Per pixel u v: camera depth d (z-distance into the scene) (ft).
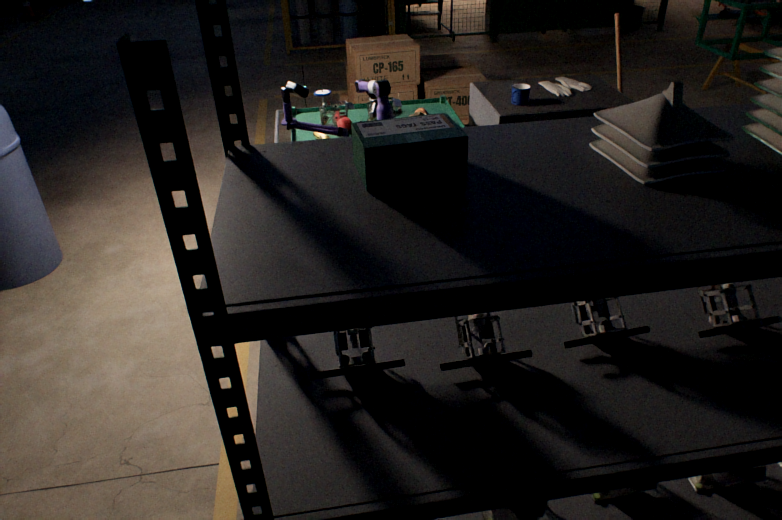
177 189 1.929
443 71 16.573
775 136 3.372
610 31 25.417
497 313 4.258
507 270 2.417
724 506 4.394
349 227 2.732
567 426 3.396
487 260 2.480
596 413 3.471
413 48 15.126
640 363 3.805
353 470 3.183
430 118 3.226
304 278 2.403
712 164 3.116
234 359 2.328
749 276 2.546
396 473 3.161
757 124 3.576
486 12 25.638
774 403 3.503
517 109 9.582
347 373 3.686
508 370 3.780
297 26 23.408
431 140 2.974
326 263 2.490
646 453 3.231
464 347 3.849
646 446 3.269
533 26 24.700
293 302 2.278
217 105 3.337
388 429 3.408
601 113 3.312
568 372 3.753
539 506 4.042
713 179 3.050
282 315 2.265
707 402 3.521
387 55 15.056
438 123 3.161
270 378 3.769
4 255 10.534
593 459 3.206
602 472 3.141
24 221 10.573
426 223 2.746
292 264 2.489
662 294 4.398
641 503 4.430
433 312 2.374
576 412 3.481
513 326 4.135
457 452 3.265
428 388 3.667
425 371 3.789
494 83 10.725
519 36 24.910
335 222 2.773
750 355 3.842
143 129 1.812
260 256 2.546
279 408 3.559
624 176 3.102
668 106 3.041
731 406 3.491
